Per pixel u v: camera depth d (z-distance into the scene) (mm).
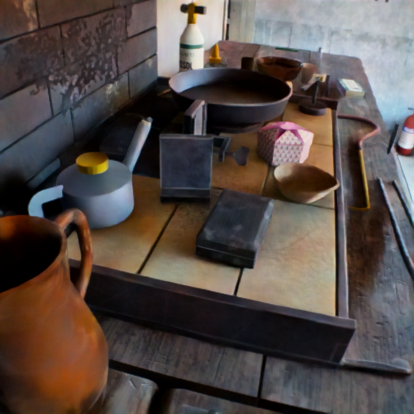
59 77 574
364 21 2548
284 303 403
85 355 285
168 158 523
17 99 492
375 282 503
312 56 1568
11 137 496
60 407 276
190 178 543
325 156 688
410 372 383
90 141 694
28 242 285
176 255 457
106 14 667
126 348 406
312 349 382
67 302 267
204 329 406
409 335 432
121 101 801
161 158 523
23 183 540
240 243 430
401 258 545
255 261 441
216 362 397
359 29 2585
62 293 256
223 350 410
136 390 367
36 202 449
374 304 471
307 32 2685
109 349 403
